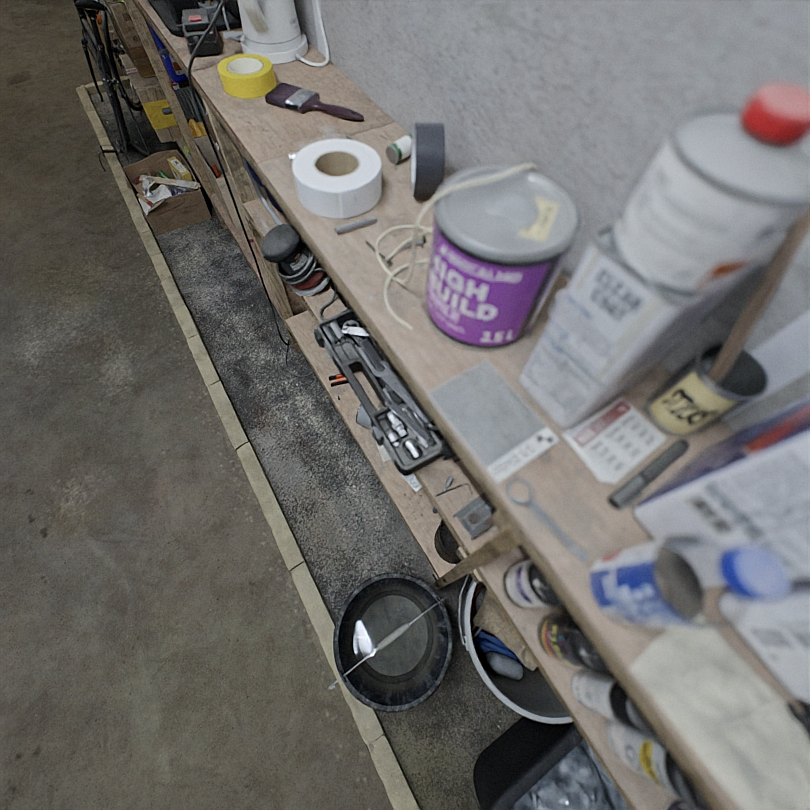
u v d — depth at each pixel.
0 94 2.940
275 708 1.241
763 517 0.322
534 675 1.151
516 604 0.668
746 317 0.390
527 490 0.475
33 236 2.226
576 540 0.449
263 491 1.509
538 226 0.452
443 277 0.497
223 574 1.420
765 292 0.371
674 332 0.391
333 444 1.646
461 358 0.566
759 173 0.248
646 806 0.572
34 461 1.601
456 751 1.184
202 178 1.996
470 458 0.499
